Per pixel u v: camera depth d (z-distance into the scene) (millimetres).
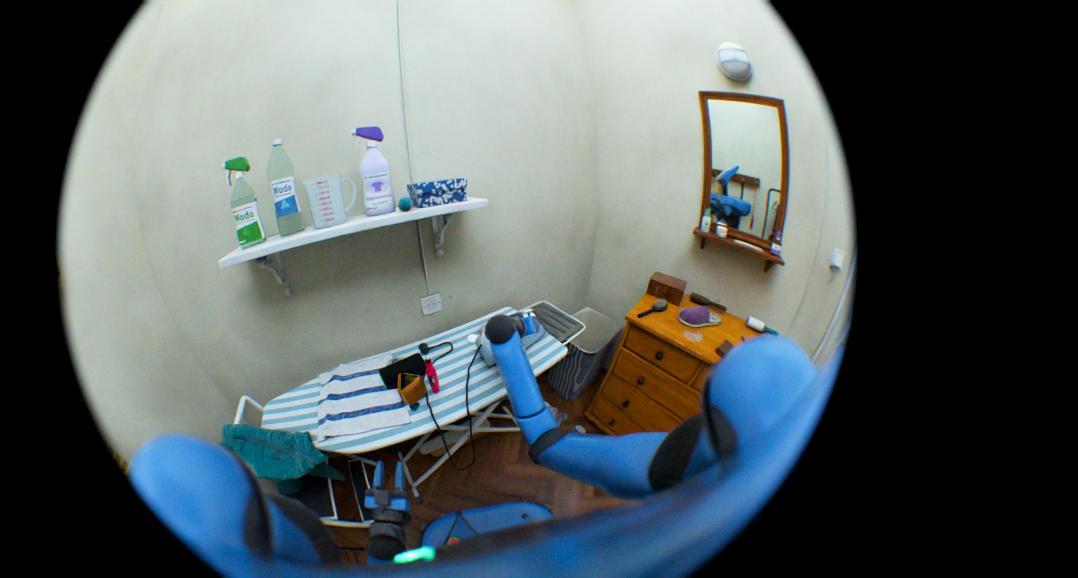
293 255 602
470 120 743
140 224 233
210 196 409
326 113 529
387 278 774
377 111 598
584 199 1161
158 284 318
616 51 718
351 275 711
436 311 906
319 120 527
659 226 891
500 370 454
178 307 384
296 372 687
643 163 884
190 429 221
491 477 823
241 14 210
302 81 454
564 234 1148
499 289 1030
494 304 1044
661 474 79
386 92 588
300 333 668
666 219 843
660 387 599
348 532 434
